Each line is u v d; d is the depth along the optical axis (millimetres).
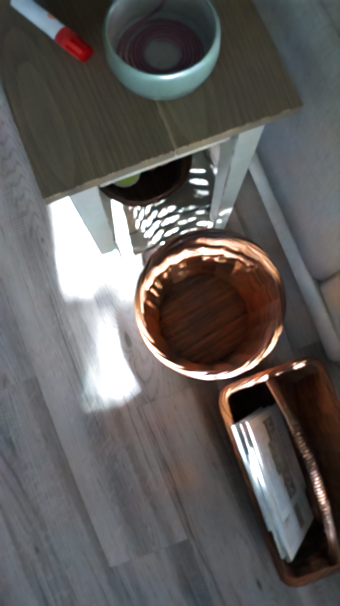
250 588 1527
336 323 1323
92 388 1586
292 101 846
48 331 1603
